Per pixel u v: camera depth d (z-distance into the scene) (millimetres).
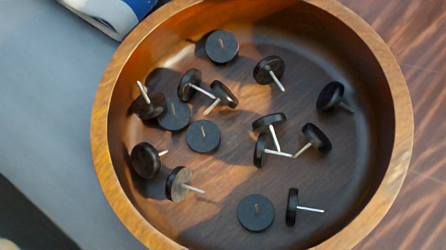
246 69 503
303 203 457
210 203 461
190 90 481
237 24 506
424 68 510
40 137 505
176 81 502
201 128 452
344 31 456
